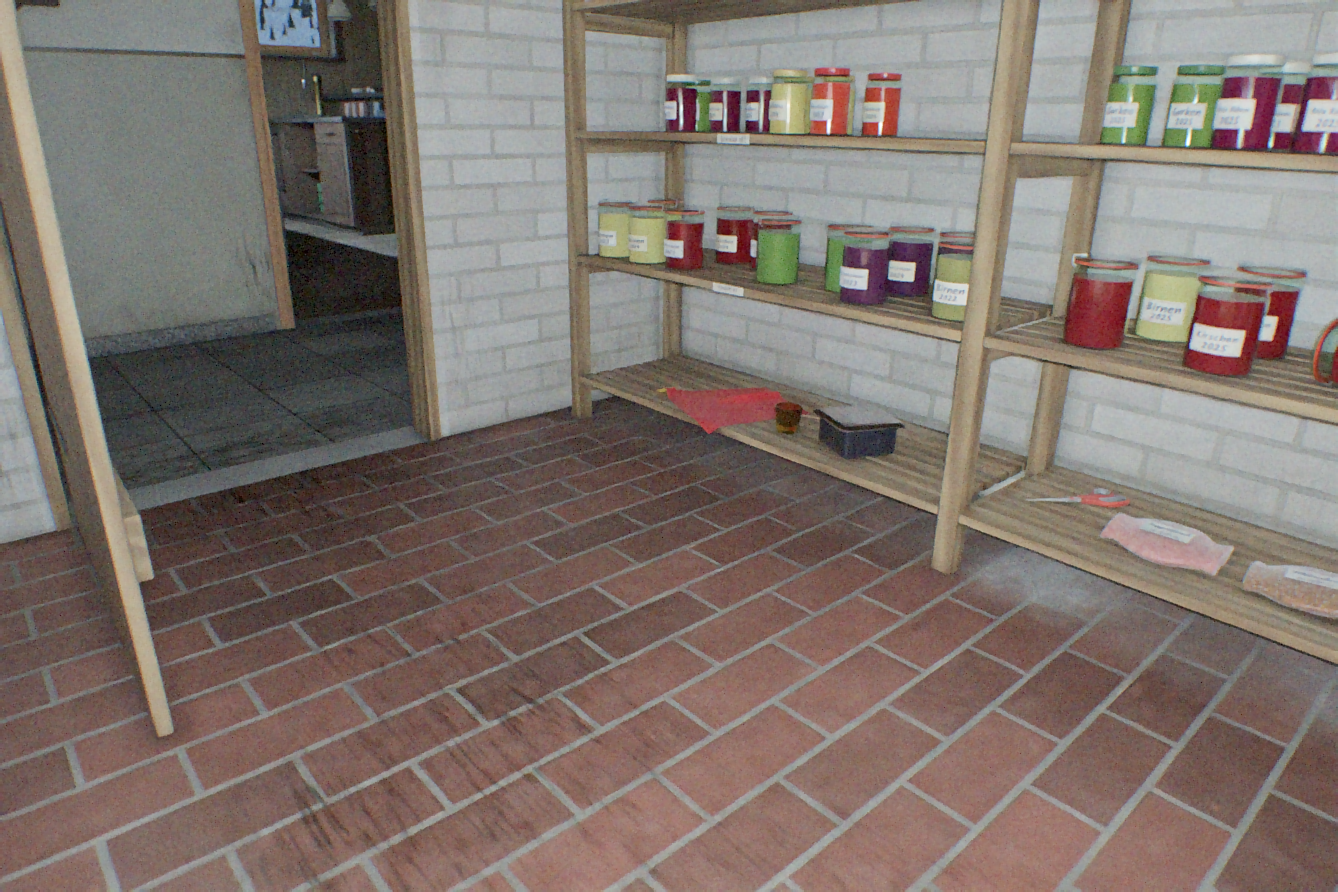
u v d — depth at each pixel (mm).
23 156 943
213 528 1896
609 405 2771
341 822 1102
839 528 1945
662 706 1340
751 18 2325
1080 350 1480
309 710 1314
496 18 2235
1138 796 1161
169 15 3130
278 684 1373
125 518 1145
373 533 1887
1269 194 1529
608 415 2676
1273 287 1292
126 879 1005
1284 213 1519
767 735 1278
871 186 2163
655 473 2237
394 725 1285
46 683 1357
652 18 2367
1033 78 1801
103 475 1087
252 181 3483
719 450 2401
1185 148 1359
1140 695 1374
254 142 3447
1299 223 1505
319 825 1096
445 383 2431
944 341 2106
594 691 1373
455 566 1753
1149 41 1619
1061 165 1619
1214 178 1590
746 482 2189
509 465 2275
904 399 2233
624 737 1270
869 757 1235
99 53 3019
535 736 1269
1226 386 1285
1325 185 1463
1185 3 1558
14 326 1712
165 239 3328
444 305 2363
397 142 2192
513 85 2320
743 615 1594
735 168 2493
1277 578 1398
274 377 3025
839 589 1688
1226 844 1079
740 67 2393
